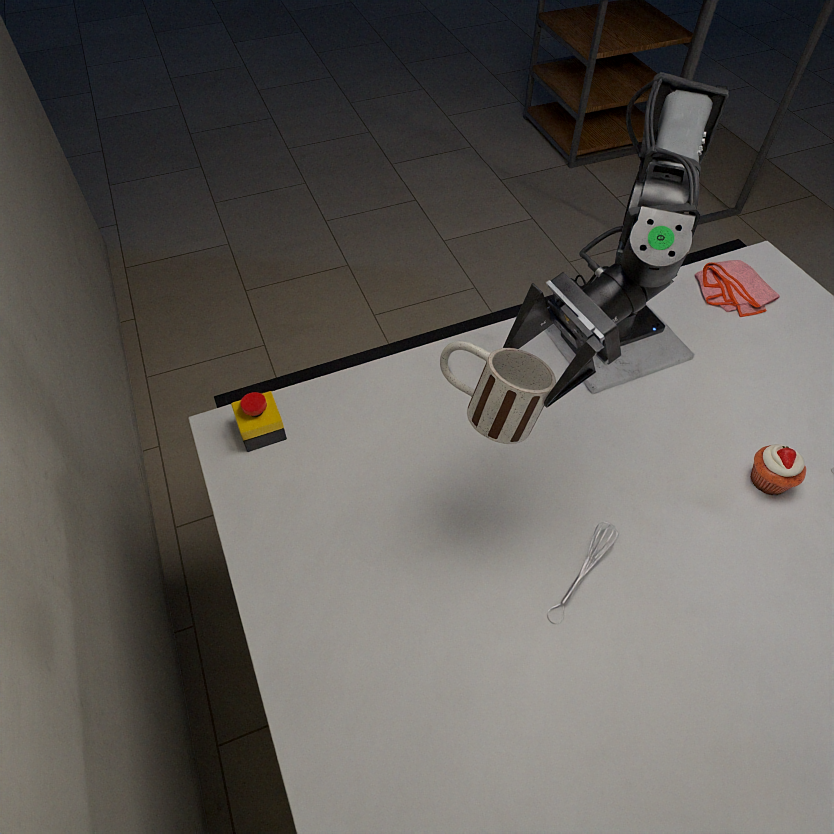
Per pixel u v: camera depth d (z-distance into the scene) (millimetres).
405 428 1109
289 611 914
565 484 1041
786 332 1250
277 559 962
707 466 1063
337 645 885
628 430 1107
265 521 1000
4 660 759
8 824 663
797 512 1011
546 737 816
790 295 1314
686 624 903
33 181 1672
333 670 865
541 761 799
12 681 762
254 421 1050
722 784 784
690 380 1175
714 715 831
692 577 945
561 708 836
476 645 885
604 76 2927
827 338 1240
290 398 1149
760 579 944
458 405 1140
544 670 865
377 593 930
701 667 868
